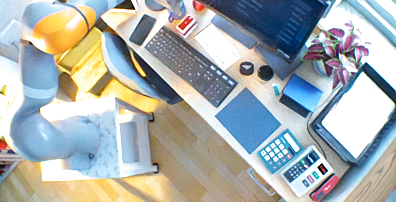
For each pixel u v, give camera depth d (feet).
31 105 3.033
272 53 4.143
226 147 6.499
